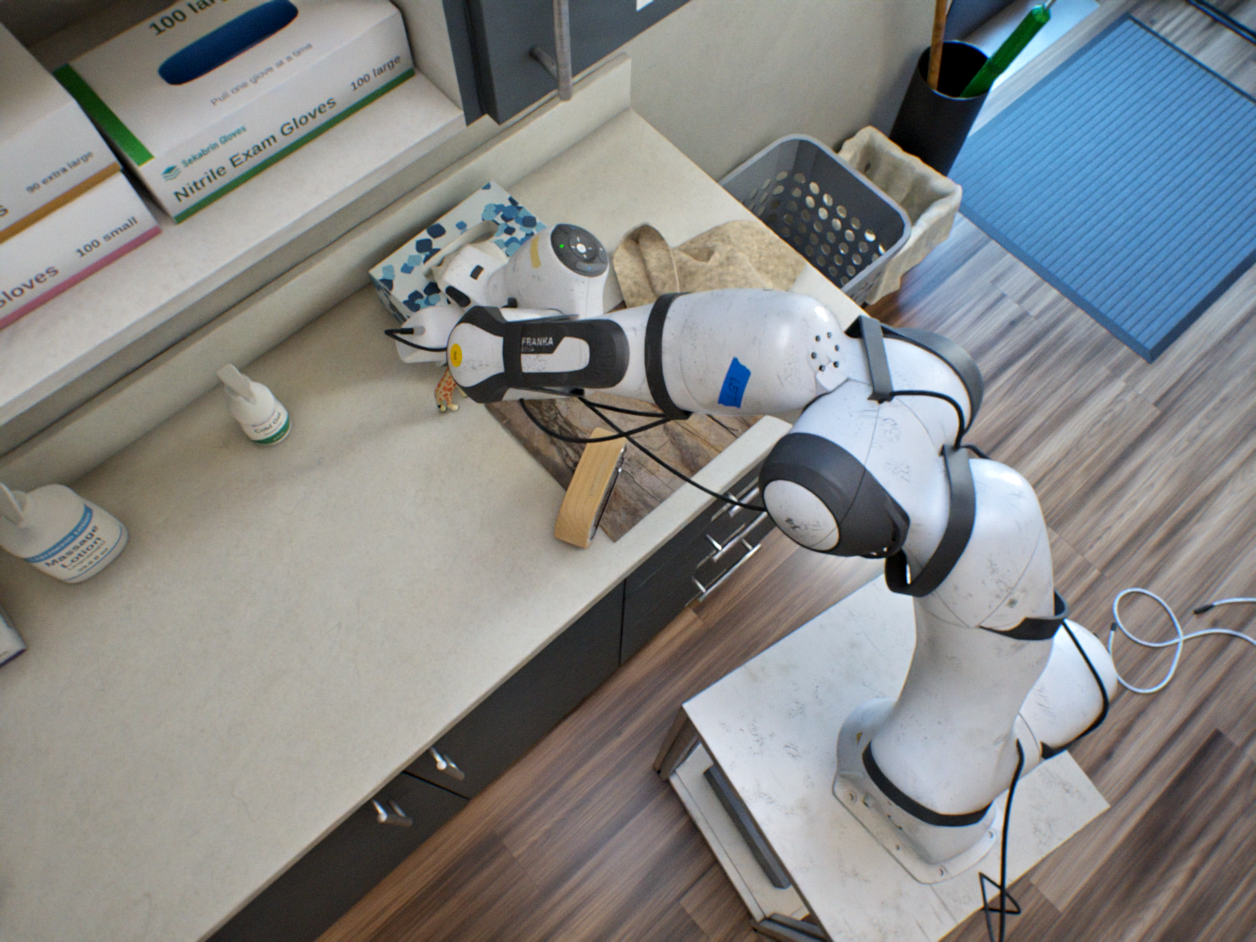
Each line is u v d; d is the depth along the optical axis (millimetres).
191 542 1206
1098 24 2856
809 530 688
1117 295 2461
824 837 1142
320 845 1208
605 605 1379
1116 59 2789
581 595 1189
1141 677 2076
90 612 1168
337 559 1201
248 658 1149
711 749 1180
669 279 1319
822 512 673
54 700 1125
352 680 1141
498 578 1195
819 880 1123
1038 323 2432
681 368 775
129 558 1196
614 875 1896
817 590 2139
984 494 683
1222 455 2294
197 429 1269
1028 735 821
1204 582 2165
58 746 1105
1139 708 2049
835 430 685
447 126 787
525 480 1249
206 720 1120
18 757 1099
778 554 2171
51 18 802
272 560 1199
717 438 1277
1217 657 2097
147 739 1110
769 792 1161
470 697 1136
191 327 1208
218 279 731
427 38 749
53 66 799
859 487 665
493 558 1206
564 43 717
